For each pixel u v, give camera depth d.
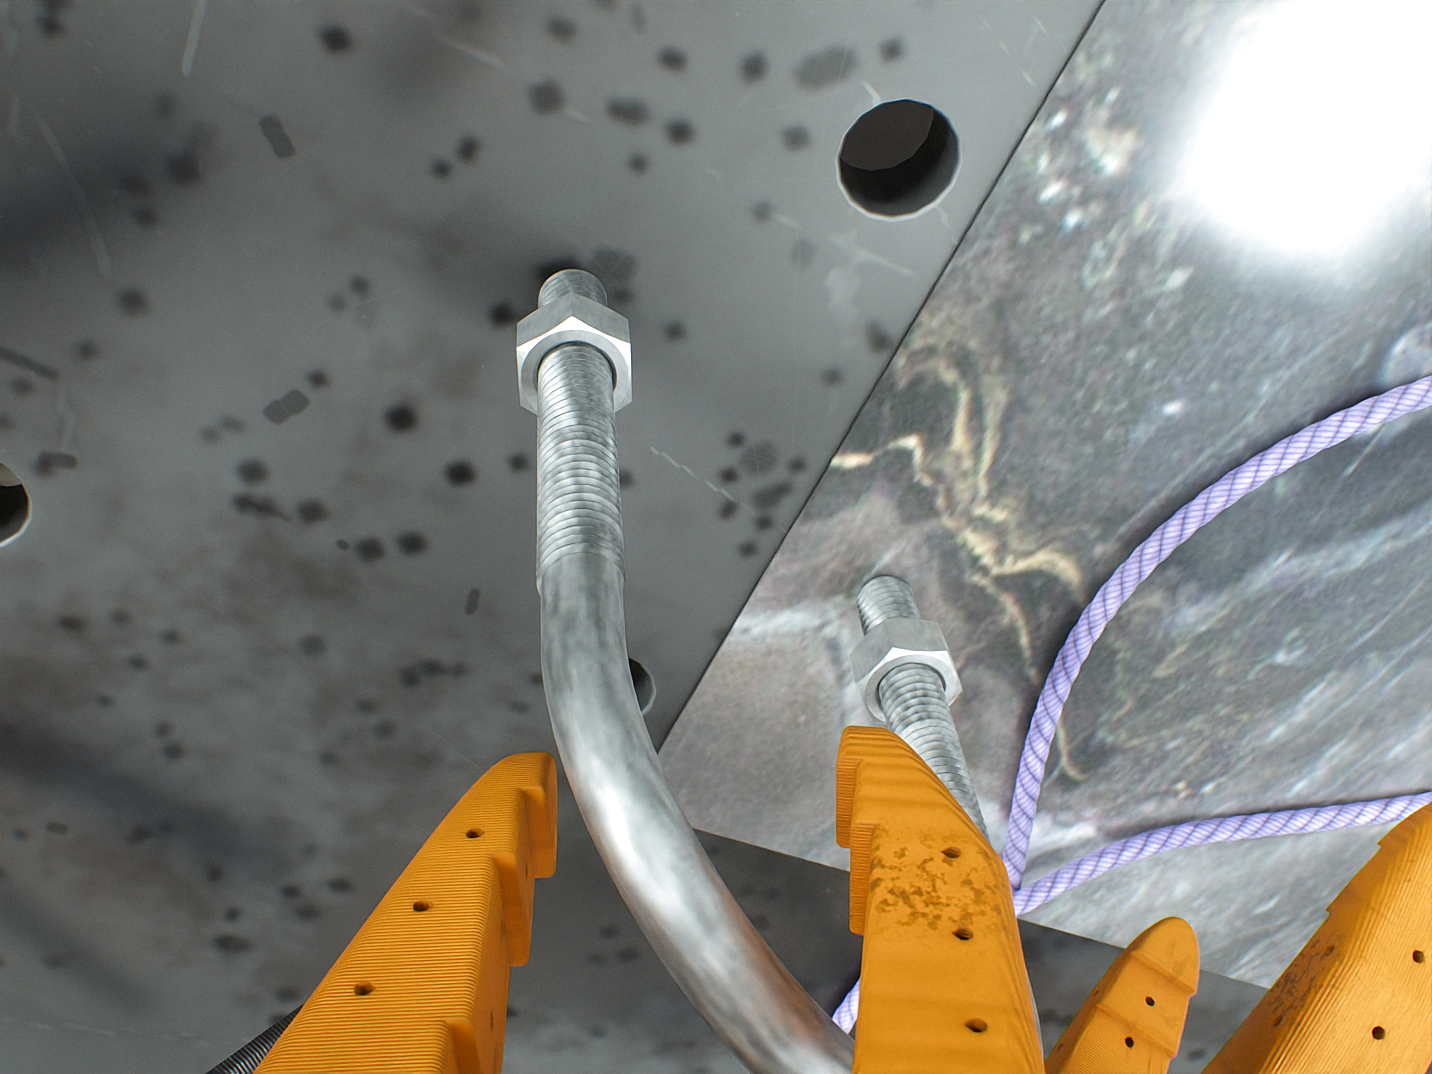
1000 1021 0.125
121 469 0.235
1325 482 0.258
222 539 0.244
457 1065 0.130
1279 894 0.315
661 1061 0.326
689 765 0.279
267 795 0.274
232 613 0.252
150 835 0.277
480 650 0.261
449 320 0.227
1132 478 0.254
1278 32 0.214
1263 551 0.265
